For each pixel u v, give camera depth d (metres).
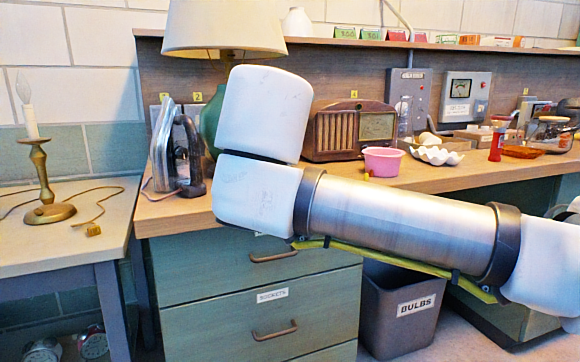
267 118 0.249
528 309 1.298
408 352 1.401
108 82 1.202
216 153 0.868
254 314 0.817
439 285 1.337
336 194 0.241
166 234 0.656
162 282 0.708
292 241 0.258
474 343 1.464
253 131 0.249
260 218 0.246
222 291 0.767
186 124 0.702
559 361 1.367
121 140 1.267
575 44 2.057
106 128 1.238
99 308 1.405
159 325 1.525
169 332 0.745
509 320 1.376
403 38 1.351
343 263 0.879
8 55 1.080
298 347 0.898
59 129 1.184
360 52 1.298
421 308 1.339
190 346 0.774
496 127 1.049
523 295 0.194
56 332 1.247
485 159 1.110
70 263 0.698
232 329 0.805
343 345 0.960
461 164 1.043
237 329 0.810
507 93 1.649
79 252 0.701
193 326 0.763
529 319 1.304
